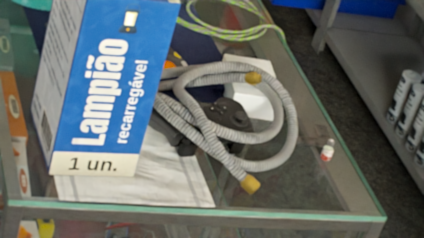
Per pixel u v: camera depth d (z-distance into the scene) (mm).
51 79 1458
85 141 1439
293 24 4184
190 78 1659
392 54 3959
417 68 3918
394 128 3503
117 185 1474
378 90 3694
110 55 1373
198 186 1522
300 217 1536
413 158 3376
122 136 1452
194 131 1533
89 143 1442
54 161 1442
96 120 1424
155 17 1361
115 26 1351
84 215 1434
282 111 1662
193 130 1533
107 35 1355
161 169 1533
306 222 1545
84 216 1435
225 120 1595
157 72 1410
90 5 1322
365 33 4048
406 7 4223
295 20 4218
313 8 4100
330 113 3683
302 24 4205
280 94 1696
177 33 1883
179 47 1843
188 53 1834
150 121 1591
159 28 1372
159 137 1599
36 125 1524
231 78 1700
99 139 1444
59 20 1434
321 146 1693
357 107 3767
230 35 1919
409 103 3418
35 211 1410
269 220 1524
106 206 1435
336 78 3906
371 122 3705
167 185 1504
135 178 1498
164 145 1585
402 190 3396
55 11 1456
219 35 1904
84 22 1334
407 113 3430
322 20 4002
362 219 1570
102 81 1392
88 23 1336
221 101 1655
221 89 1745
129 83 1407
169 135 1560
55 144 1427
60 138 1423
